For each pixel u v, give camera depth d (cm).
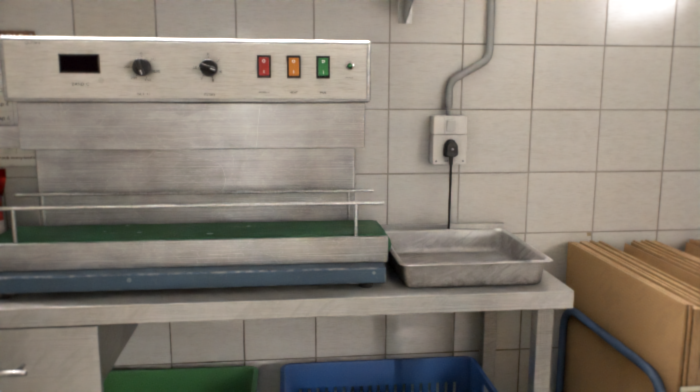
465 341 190.2
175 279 133.9
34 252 133.8
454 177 181.5
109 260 135.8
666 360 138.5
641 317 148.0
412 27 173.2
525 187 184.3
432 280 139.7
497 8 174.9
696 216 191.9
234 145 136.1
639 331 149.0
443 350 189.9
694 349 132.8
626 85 182.7
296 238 139.7
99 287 132.4
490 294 137.6
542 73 179.3
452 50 175.5
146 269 136.0
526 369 194.0
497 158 182.0
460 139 175.2
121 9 164.2
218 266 138.5
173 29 166.5
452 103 175.5
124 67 129.9
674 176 188.9
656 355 142.3
